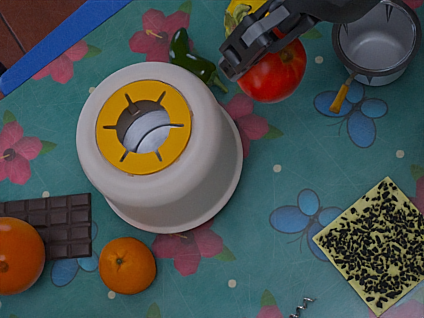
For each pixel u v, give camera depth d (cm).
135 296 85.7
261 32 58.1
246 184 87.0
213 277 84.8
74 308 86.5
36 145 92.7
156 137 86.4
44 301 87.3
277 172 86.7
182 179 74.1
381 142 85.6
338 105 79.2
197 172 74.4
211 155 74.9
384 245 81.8
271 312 82.7
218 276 84.7
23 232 82.6
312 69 89.3
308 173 86.1
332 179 85.4
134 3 95.5
